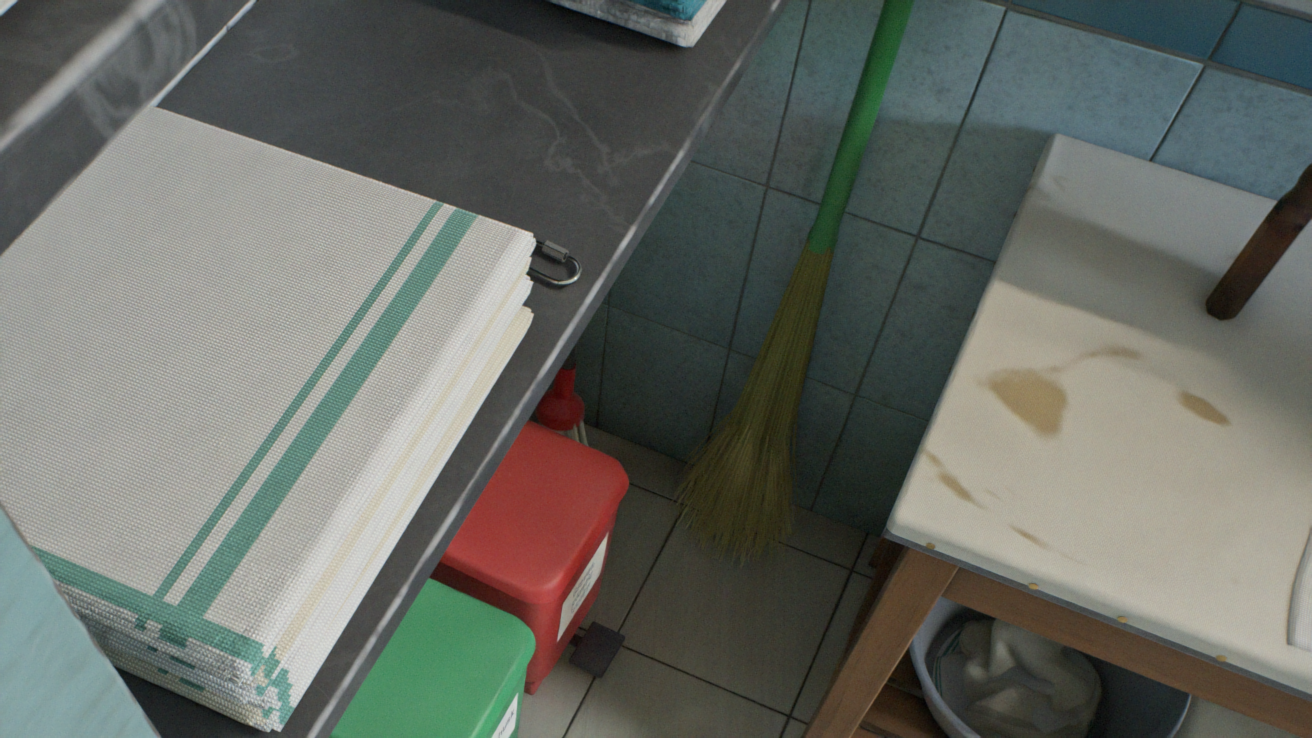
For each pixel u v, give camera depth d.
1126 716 1.580
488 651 1.473
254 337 0.655
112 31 0.289
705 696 1.840
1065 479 1.056
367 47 0.892
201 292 0.670
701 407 1.913
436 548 0.688
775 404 1.662
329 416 0.629
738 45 0.898
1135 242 1.197
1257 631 0.985
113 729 0.321
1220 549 1.023
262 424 0.626
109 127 0.300
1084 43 1.194
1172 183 1.238
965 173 1.369
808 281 1.491
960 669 1.640
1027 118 1.283
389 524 0.656
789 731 1.814
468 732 1.420
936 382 1.648
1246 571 1.013
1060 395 1.102
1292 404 1.100
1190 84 1.181
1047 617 1.113
